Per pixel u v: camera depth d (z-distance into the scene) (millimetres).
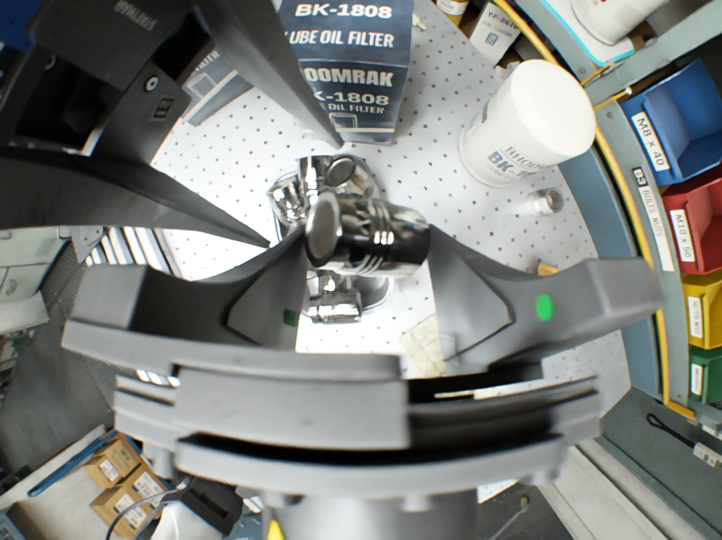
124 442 1059
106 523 654
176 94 96
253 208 374
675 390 346
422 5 359
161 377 351
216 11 59
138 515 787
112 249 338
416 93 367
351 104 256
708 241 275
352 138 352
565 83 197
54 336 1202
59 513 460
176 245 375
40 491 357
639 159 297
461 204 374
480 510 1255
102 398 1219
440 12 360
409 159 372
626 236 388
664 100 288
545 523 1276
